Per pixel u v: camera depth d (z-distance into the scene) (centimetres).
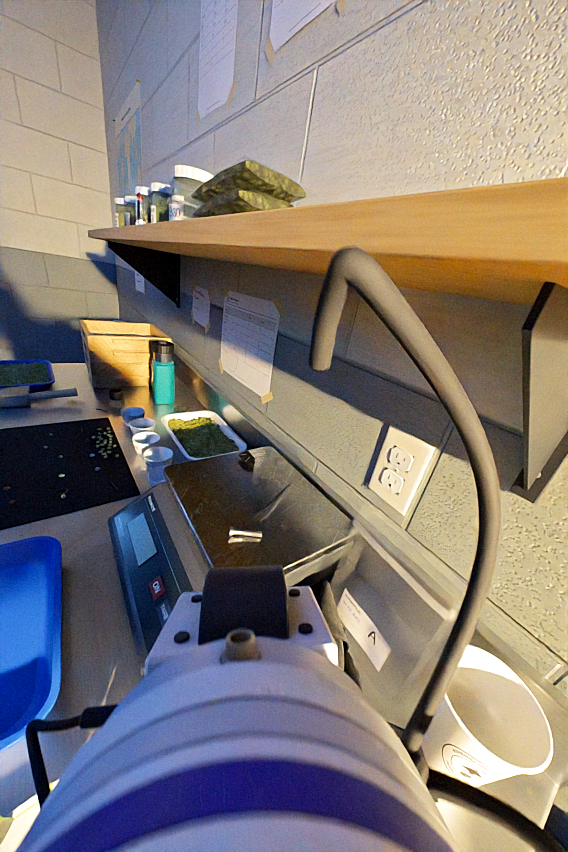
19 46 152.9
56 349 217.5
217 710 6.2
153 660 11.0
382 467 46.3
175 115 93.9
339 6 42.2
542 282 12.2
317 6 45.1
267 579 13.5
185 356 116.3
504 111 29.3
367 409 47.7
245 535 41.2
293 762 5.2
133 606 37.9
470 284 18.7
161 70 98.3
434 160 35.0
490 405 33.6
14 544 42.3
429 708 9.2
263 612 12.4
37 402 85.2
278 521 45.1
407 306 5.1
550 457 29.1
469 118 31.7
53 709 30.4
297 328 59.2
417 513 42.9
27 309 199.2
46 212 184.2
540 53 26.8
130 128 136.1
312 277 53.9
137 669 34.5
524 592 33.3
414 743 9.2
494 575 35.6
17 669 32.5
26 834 5.7
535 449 23.6
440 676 9.2
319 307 5.6
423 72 34.7
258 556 38.9
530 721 28.1
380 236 13.0
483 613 37.2
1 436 68.4
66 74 165.0
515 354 31.1
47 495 55.1
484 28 29.7
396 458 43.8
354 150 43.5
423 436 40.6
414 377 40.6
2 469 59.1
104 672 33.7
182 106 88.9
